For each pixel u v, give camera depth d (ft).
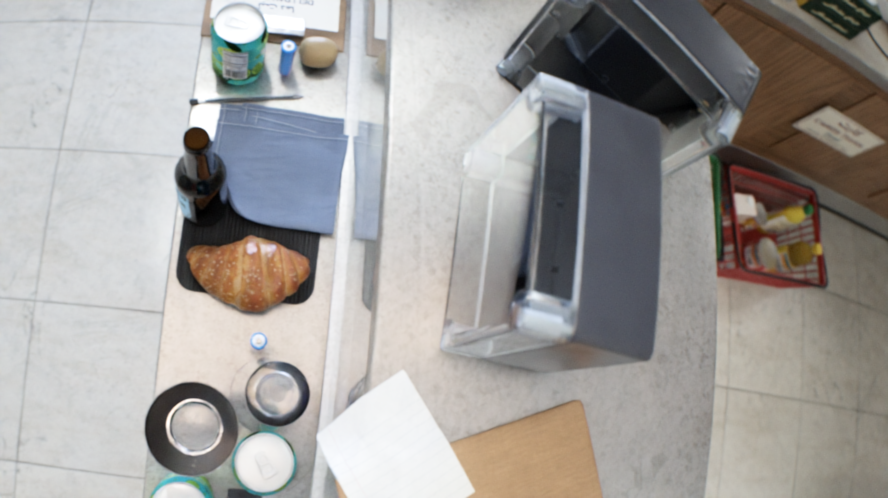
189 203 2.394
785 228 5.378
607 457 1.668
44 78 5.676
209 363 2.716
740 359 5.668
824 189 5.066
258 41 2.413
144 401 5.591
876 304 5.725
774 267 5.293
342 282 2.705
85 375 5.594
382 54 2.869
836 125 3.813
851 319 5.708
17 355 5.592
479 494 1.648
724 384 5.657
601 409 1.672
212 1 2.756
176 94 5.681
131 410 5.588
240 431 2.708
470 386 1.670
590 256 1.153
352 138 2.726
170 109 5.676
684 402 1.676
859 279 5.730
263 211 2.704
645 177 1.160
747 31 3.268
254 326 2.722
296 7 2.757
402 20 1.702
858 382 5.684
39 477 5.562
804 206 4.904
